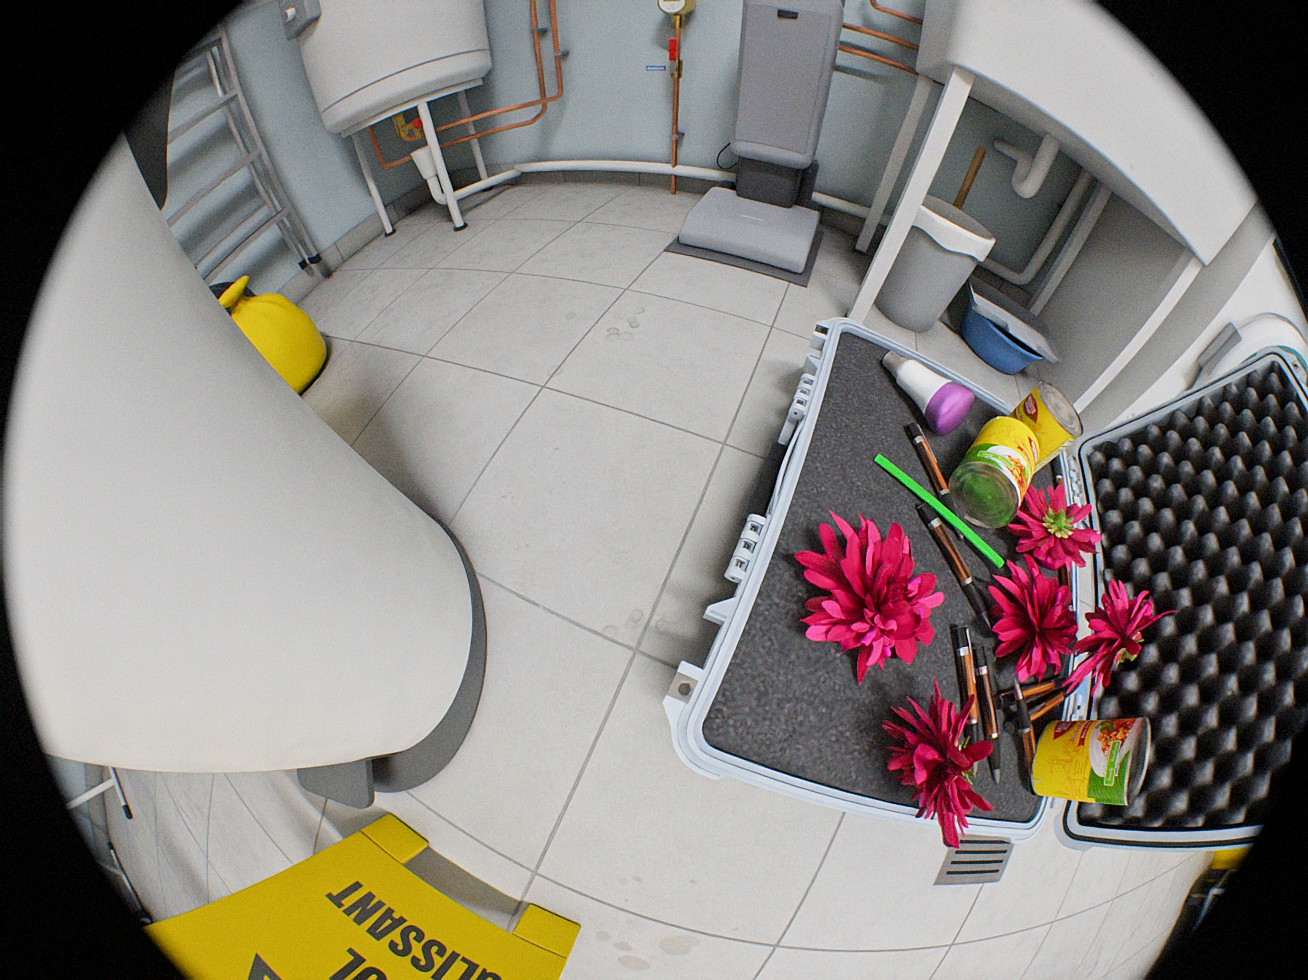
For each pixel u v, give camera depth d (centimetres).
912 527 31.0
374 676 22.8
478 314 65.9
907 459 34.1
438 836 30.0
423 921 17.8
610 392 56.2
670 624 42.3
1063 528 25.3
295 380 54.3
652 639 41.5
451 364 59.7
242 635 11.4
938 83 35.1
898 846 30.0
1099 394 44.5
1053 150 23.7
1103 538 26.5
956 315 72.7
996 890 23.9
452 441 52.4
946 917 23.6
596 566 44.9
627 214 85.9
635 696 38.8
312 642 16.7
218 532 10.2
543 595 43.3
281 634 14.2
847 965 22.4
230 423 11.1
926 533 30.7
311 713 16.6
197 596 8.7
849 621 24.7
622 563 45.2
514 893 27.8
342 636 19.5
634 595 43.6
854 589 24.1
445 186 72.9
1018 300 74.5
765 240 69.7
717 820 33.0
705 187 91.5
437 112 75.6
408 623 27.4
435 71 40.0
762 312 65.9
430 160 64.5
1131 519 24.5
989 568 29.3
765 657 26.4
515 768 34.7
